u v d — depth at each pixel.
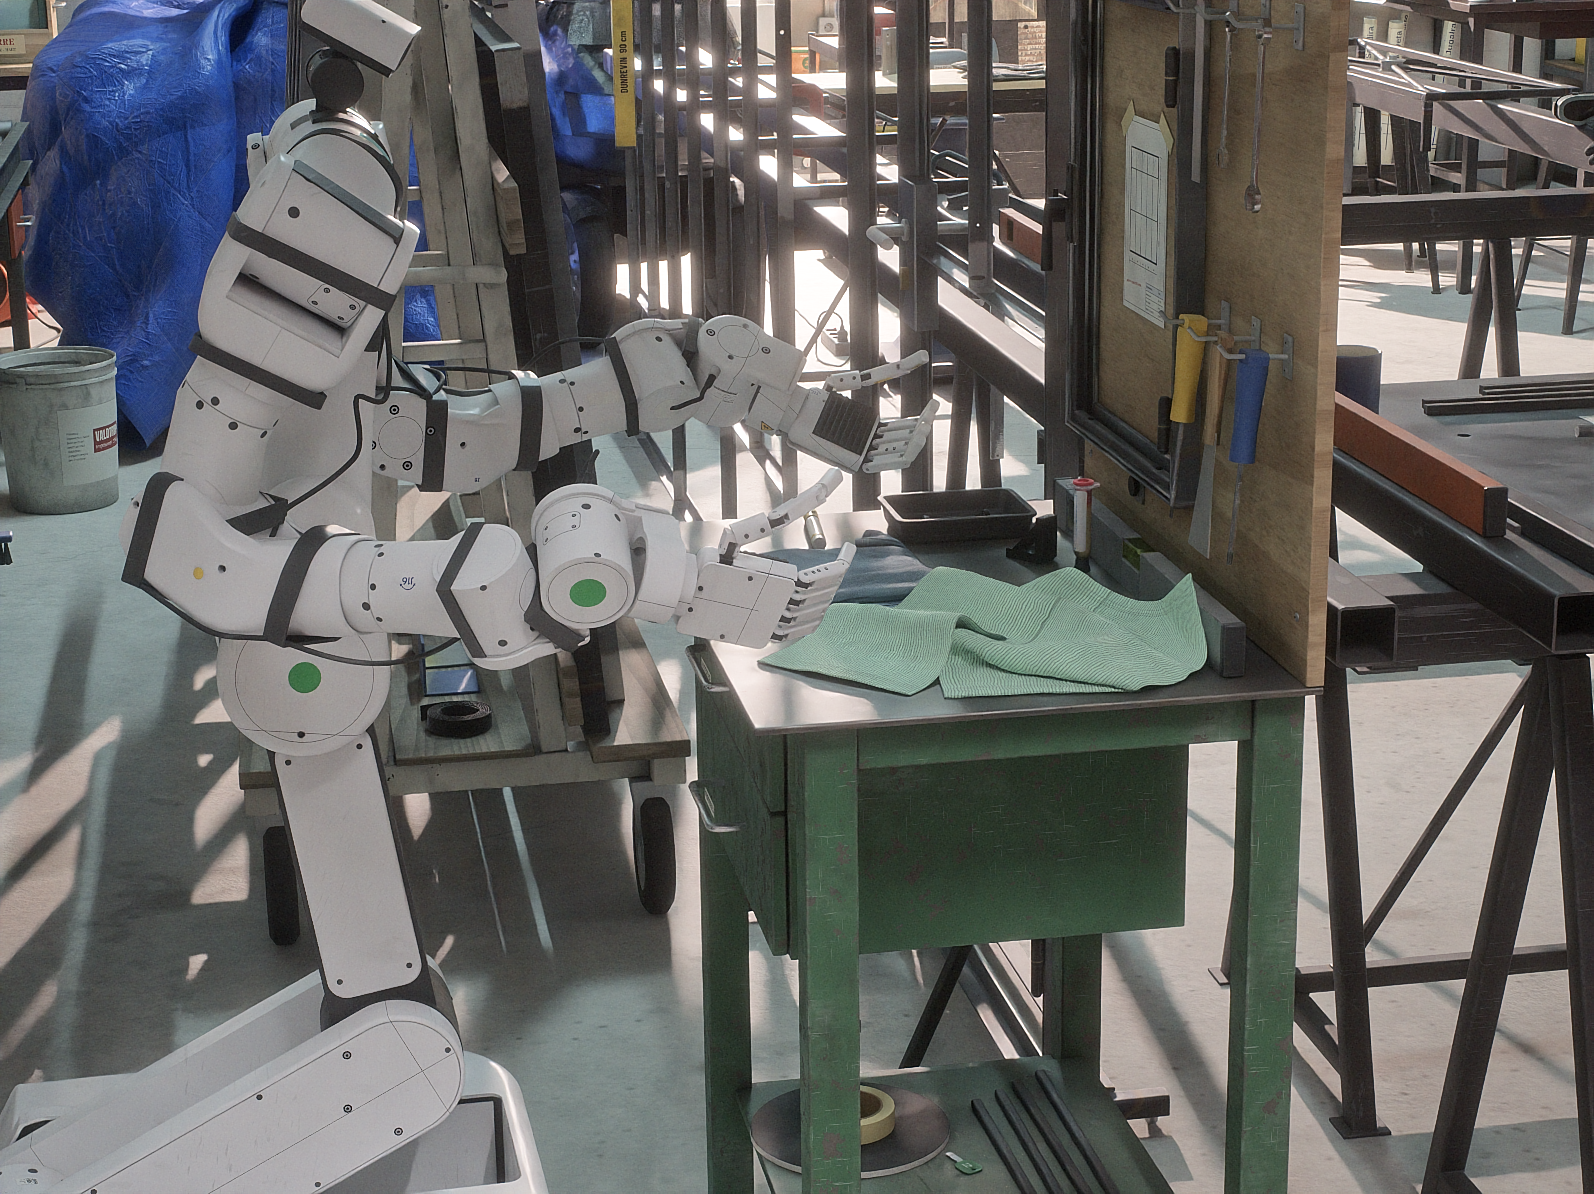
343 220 2.383
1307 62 2.564
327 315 2.417
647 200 7.166
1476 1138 3.706
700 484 7.162
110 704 5.526
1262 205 2.704
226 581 2.386
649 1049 4.000
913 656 2.748
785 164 5.269
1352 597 2.729
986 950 4.318
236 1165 2.765
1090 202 3.244
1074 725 2.671
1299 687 2.675
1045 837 2.901
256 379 2.389
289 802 2.721
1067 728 2.671
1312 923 4.400
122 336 7.462
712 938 3.365
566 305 4.322
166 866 4.699
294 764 2.712
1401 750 5.163
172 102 7.331
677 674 5.658
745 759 2.978
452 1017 2.835
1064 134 3.360
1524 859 3.188
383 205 2.448
